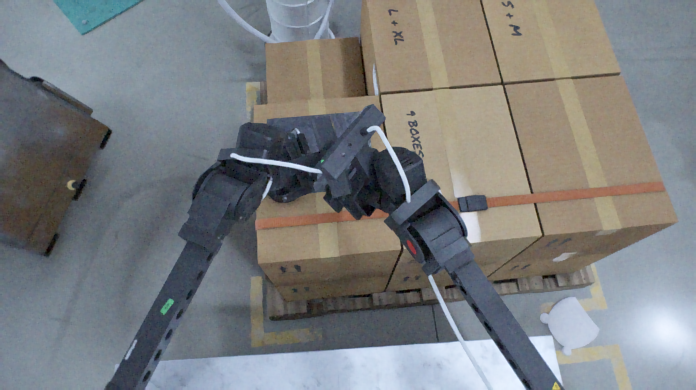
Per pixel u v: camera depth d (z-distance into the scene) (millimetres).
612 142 1308
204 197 642
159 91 2207
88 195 2005
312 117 1322
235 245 1932
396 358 1115
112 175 2041
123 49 2295
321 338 1798
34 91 1605
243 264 1902
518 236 1200
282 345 1787
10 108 1546
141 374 574
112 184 2025
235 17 1854
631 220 1222
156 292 1855
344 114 1327
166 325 595
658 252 1948
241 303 1844
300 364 1106
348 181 727
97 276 1875
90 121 1756
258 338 1795
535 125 1325
